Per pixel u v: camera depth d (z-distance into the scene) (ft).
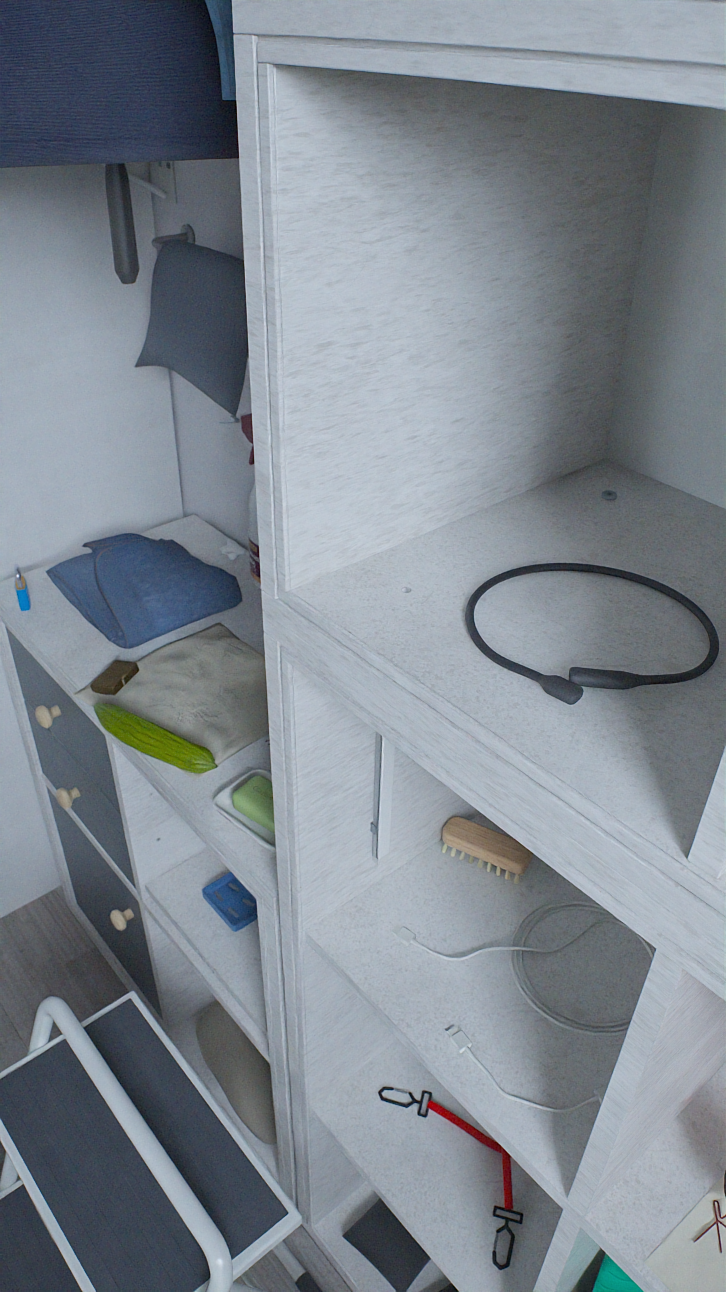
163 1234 2.953
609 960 2.852
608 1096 1.953
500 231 2.086
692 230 2.329
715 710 1.836
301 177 1.687
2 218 3.935
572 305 2.378
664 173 2.327
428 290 2.026
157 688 3.846
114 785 4.047
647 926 1.620
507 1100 2.481
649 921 1.606
